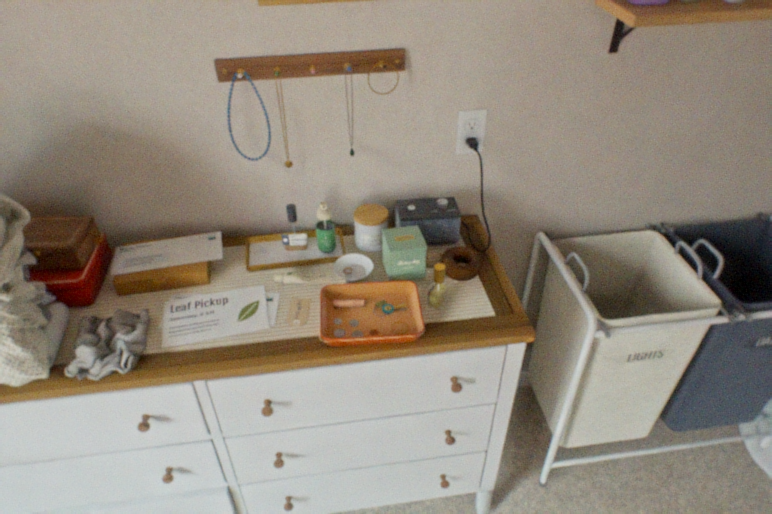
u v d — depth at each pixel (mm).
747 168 1557
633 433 1668
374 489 1469
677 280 1512
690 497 1688
